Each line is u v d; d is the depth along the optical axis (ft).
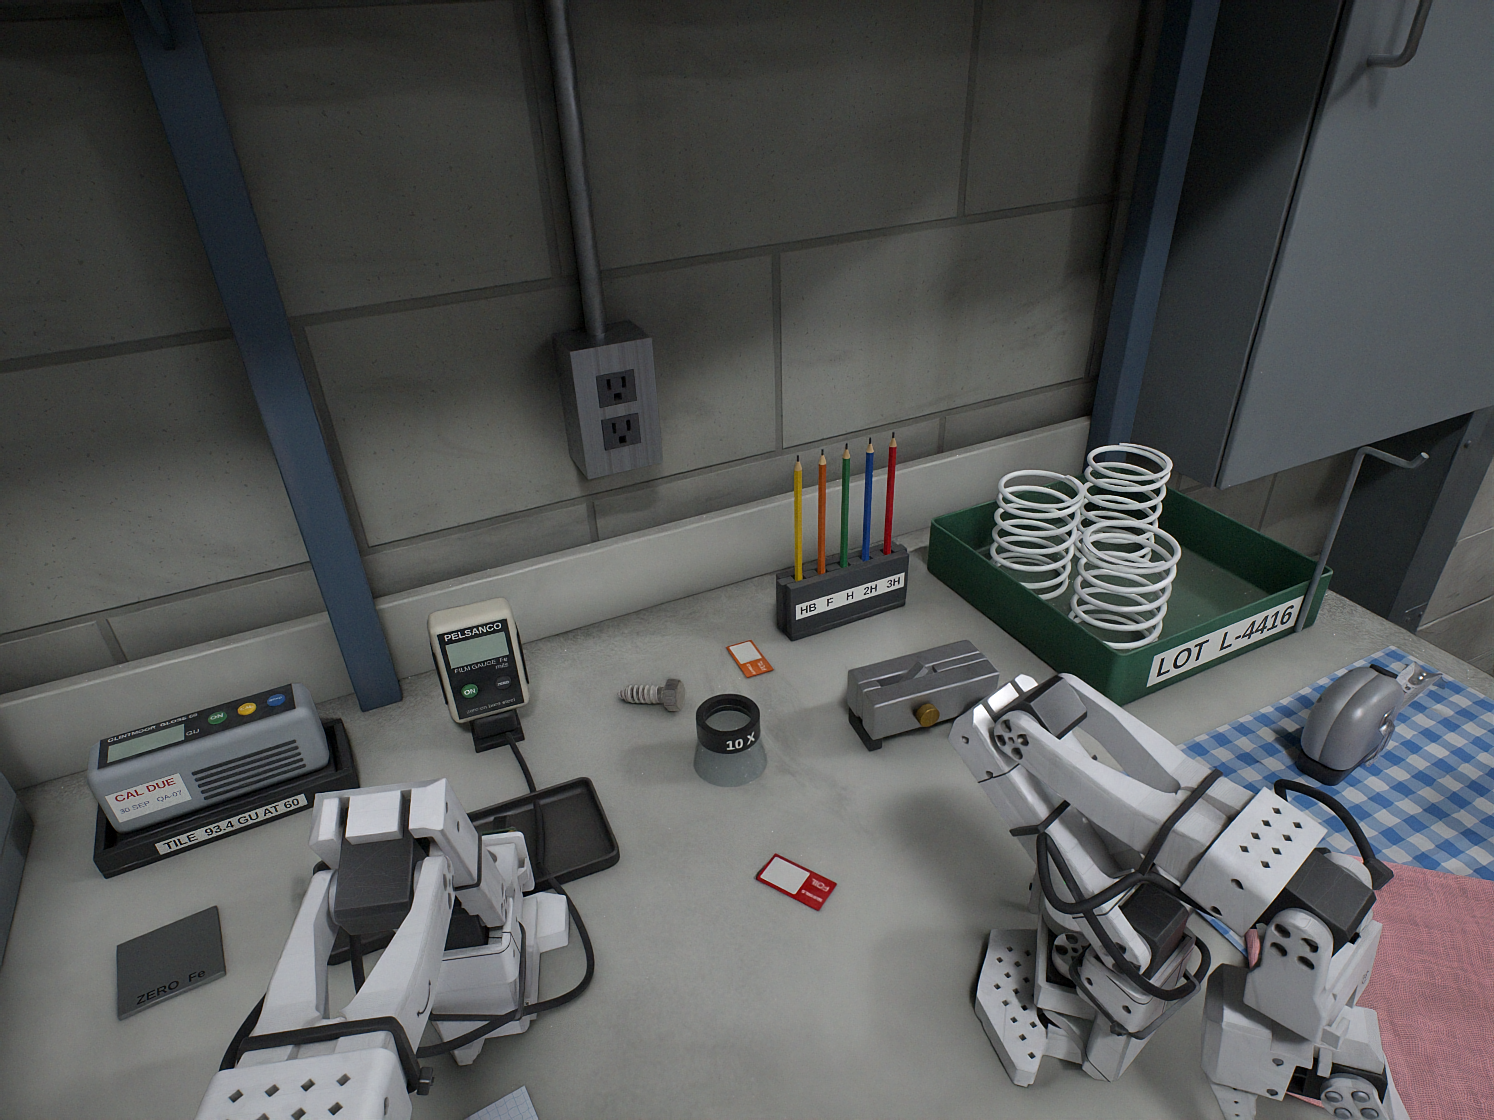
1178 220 3.285
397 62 2.127
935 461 3.288
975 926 1.985
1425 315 3.459
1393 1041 1.735
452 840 1.259
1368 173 2.954
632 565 2.926
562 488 2.829
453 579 2.732
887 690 2.386
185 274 2.145
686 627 2.940
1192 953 1.914
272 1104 0.868
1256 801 1.296
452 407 2.563
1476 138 3.102
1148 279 3.158
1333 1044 1.206
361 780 2.414
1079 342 3.473
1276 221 2.961
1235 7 2.900
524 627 2.861
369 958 1.967
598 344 2.489
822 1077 1.723
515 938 1.618
